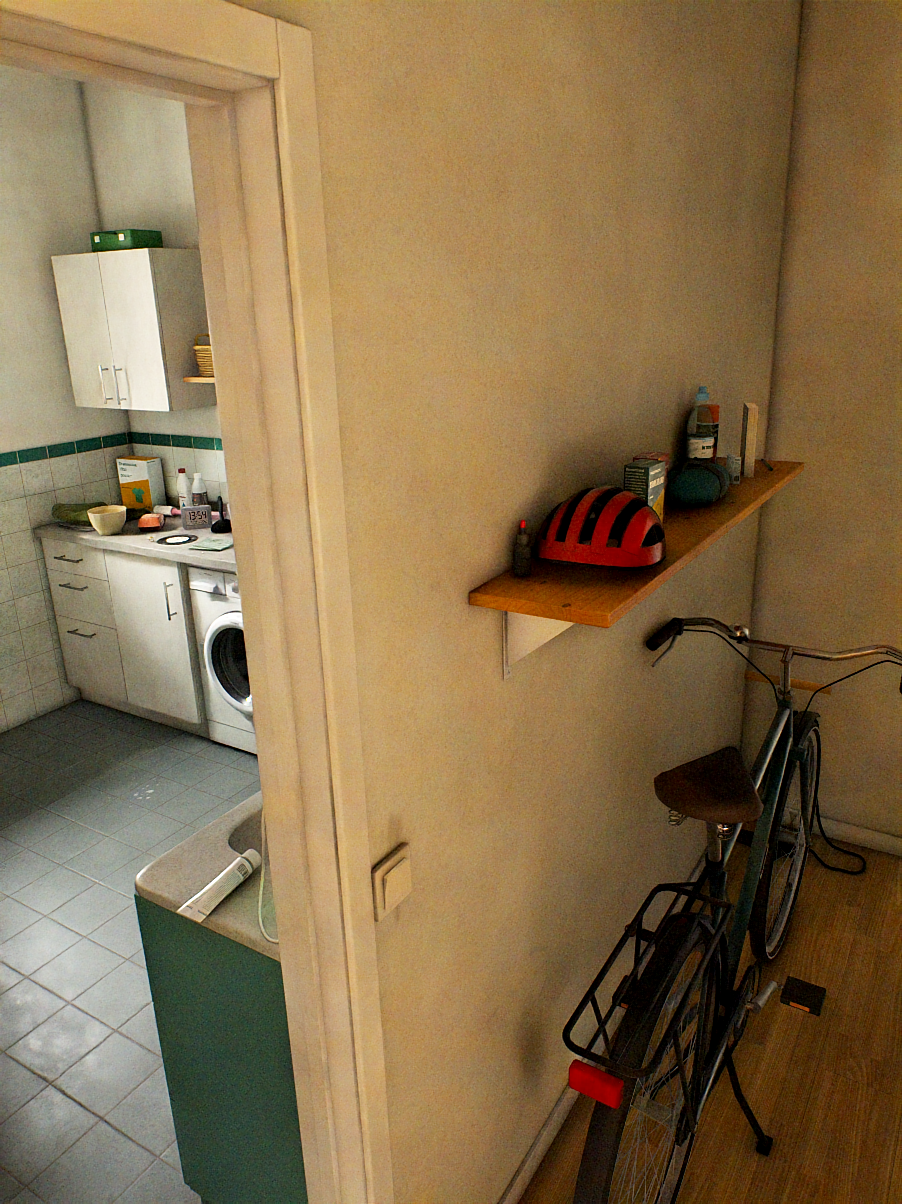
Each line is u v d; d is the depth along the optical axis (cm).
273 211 91.8
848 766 304.2
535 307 141.3
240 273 95.0
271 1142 162.9
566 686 174.9
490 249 127.3
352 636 110.4
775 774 220.2
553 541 138.0
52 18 67.1
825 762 308.1
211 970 156.7
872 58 243.4
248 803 185.6
